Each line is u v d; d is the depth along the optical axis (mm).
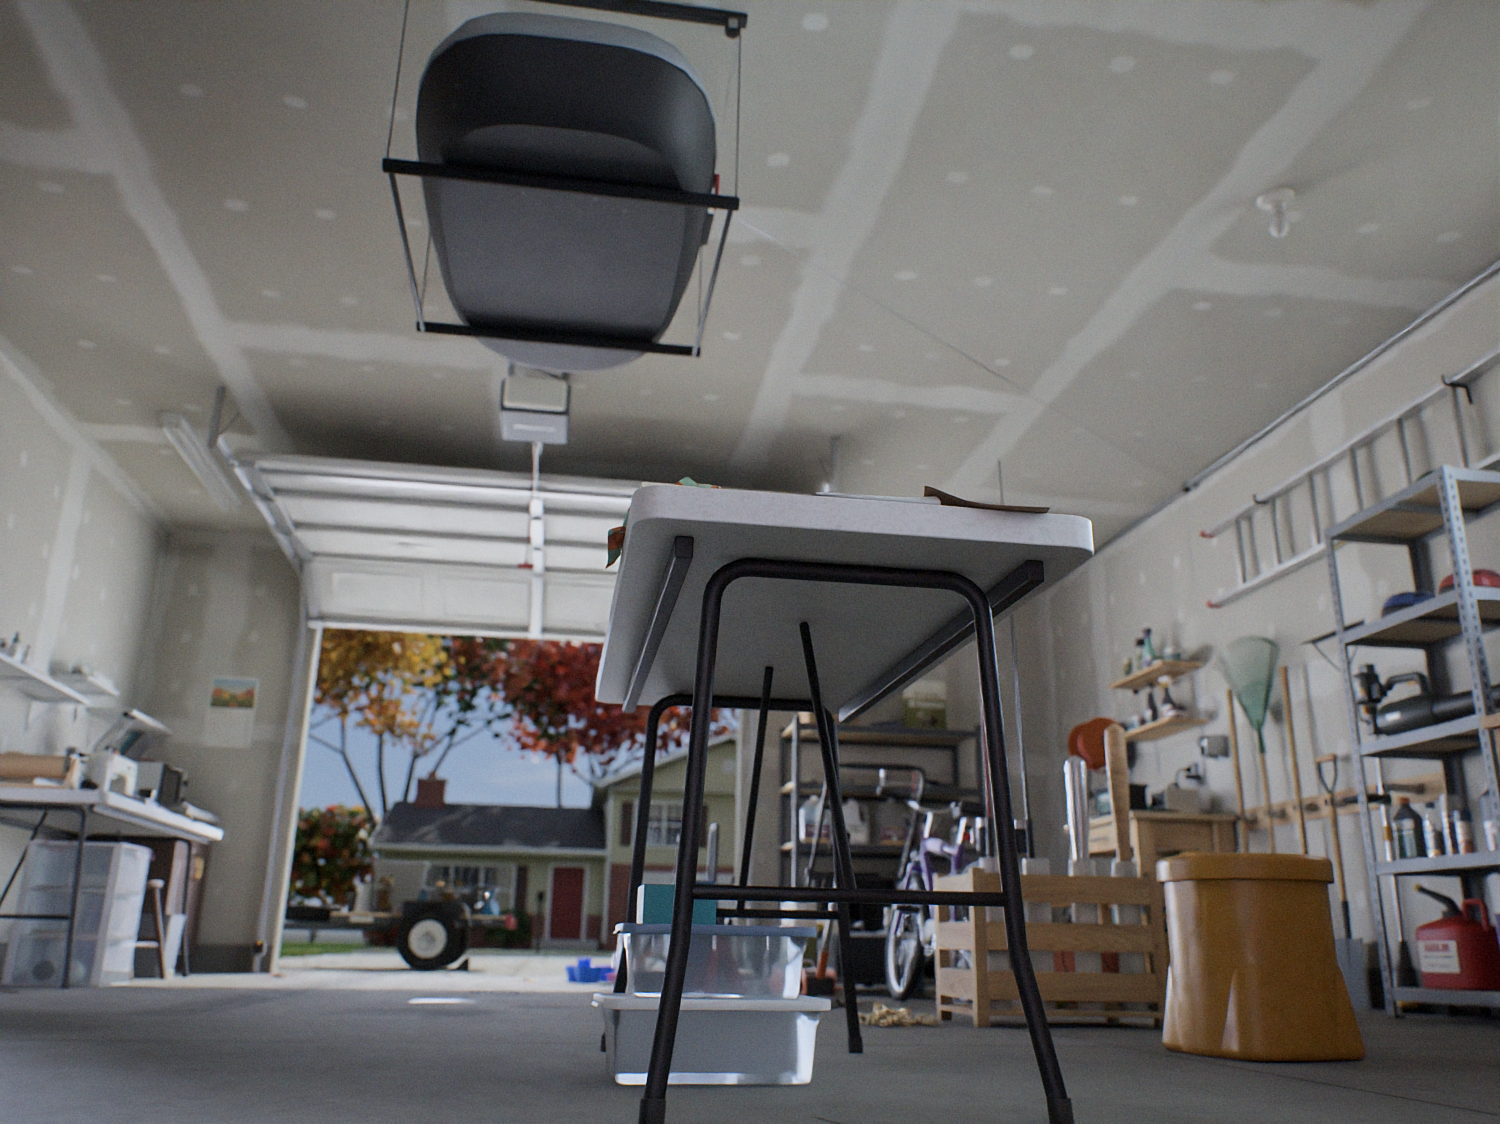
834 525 1514
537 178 3059
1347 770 5145
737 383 5503
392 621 7678
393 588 7517
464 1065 2016
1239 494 6124
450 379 5514
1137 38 3386
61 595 6120
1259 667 5695
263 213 4277
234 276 4688
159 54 3515
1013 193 4088
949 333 5023
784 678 2350
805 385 5510
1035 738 8198
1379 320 4860
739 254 4477
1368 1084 1973
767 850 7682
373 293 4793
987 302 4778
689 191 3153
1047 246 4391
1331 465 5392
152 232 4404
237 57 3521
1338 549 5303
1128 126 3747
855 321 4940
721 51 3463
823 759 1701
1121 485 6621
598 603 7719
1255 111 3670
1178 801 6069
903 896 1520
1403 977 4425
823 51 3456
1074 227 4273
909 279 4624
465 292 3640
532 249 3408
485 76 2832
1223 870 2475
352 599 7545
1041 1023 1478
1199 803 6310
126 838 6268
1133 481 6562
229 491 6833
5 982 4771
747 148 3882
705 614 1587
